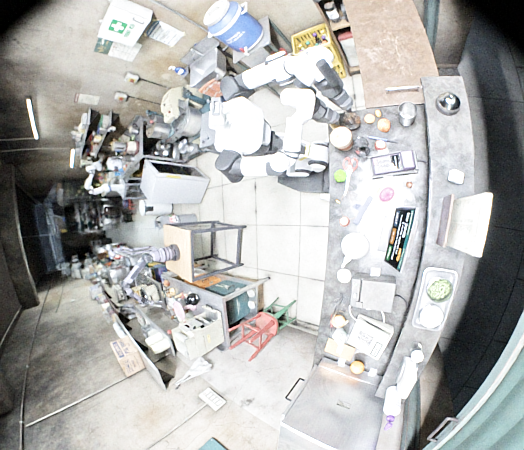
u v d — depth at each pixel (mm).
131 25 514
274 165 674
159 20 593
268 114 1722
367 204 719
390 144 586
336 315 940
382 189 622
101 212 5821
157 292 2576
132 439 832
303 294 2108
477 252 265
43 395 917
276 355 1735
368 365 901
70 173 3275
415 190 586
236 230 2496
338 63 961
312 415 691
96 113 1517
